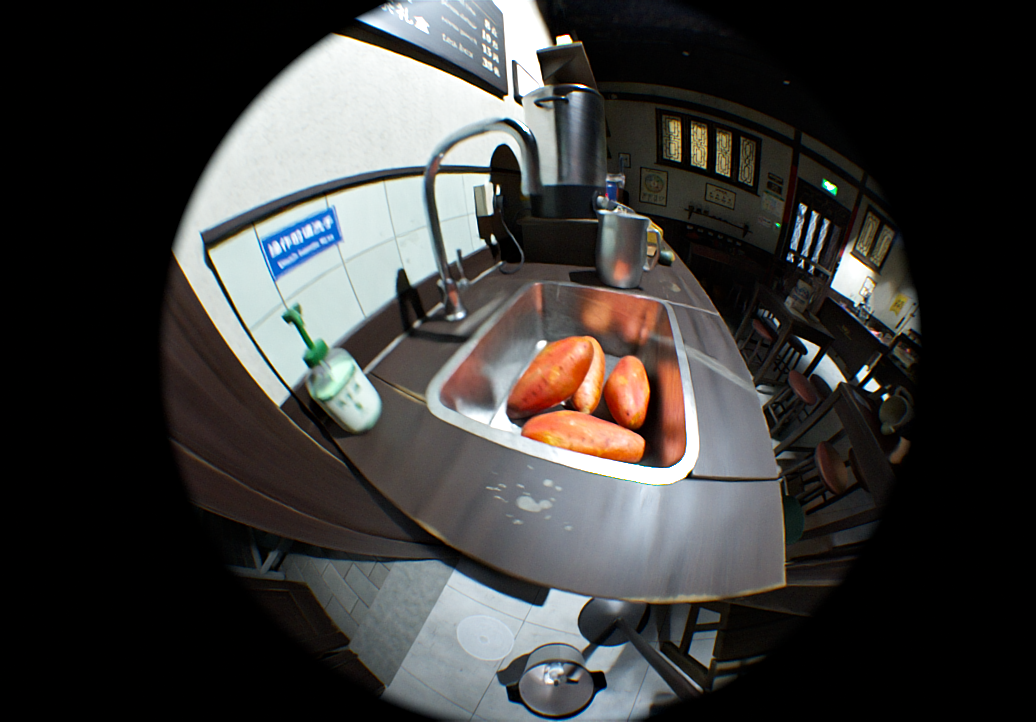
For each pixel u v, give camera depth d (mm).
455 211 387
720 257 1788
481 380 342
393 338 322
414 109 168
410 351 309
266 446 103
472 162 377
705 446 164
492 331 351
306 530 118
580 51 258
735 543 79
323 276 178
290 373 150
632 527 122
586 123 302
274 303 115
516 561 109
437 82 156
